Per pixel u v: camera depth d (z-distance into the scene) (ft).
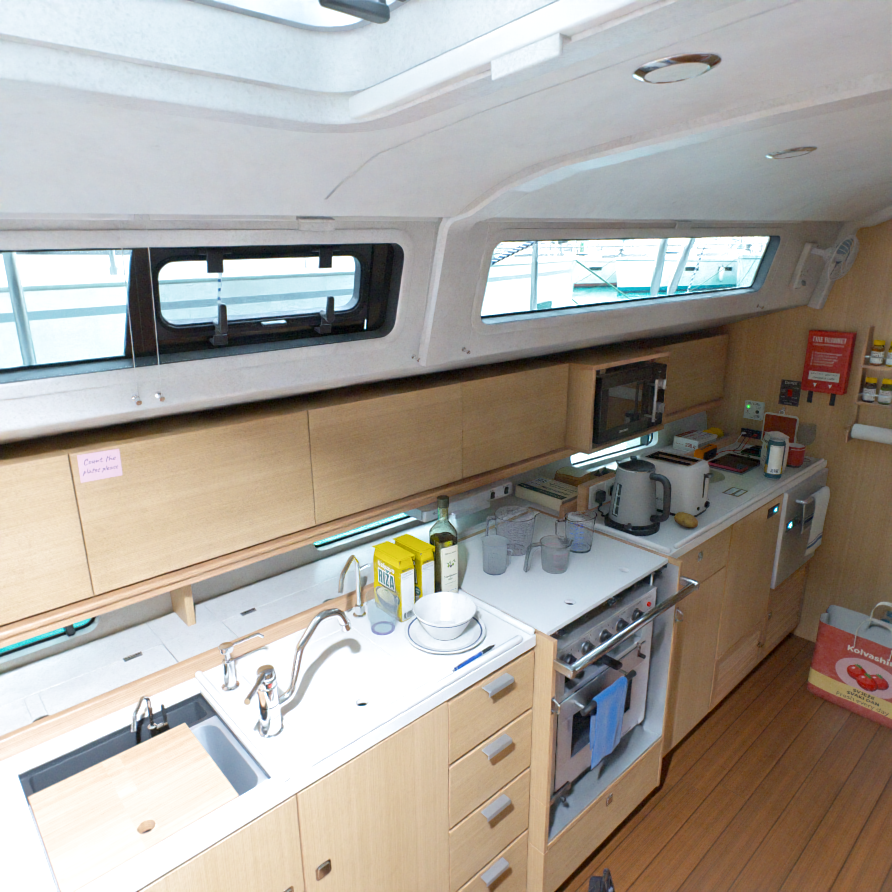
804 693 8.822
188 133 2.563
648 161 4.051
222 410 5.188
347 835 4.041
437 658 4.738
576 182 4.339
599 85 2.407
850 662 8.333
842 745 7.880
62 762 3.871
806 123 3.352
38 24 1.626
